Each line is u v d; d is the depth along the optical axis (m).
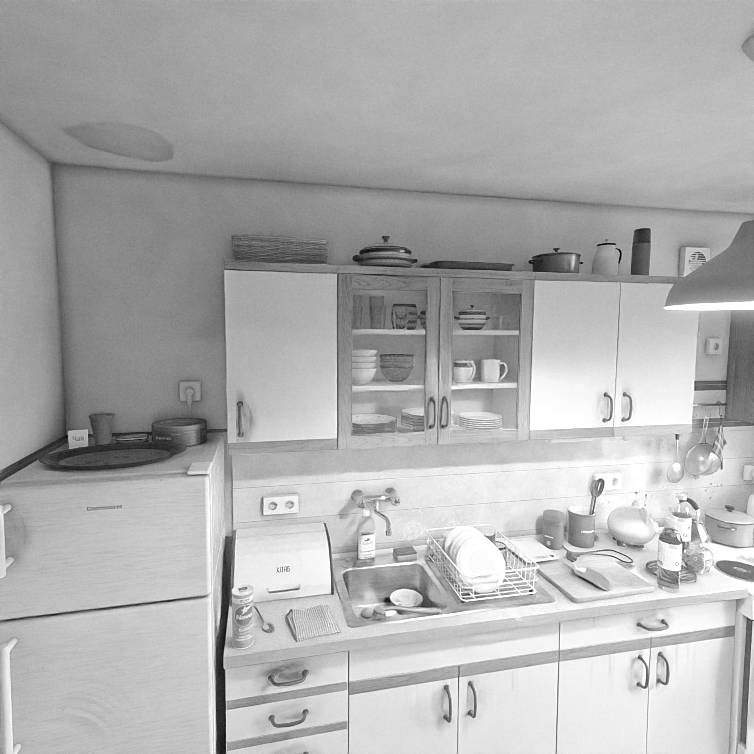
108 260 1.899
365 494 2.203
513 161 1.759
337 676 1.654
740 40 1.043
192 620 1.444
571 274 1.998
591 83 1.213
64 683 1.381
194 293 1.978
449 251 2.203
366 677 1.678
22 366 1.577
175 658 1.442
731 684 2.041
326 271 1.776
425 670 1.727
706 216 2.489
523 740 1.840
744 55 1.099
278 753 1.630
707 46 1.063
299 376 1.790
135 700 1.427
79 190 1.858
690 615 1.966
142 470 1.463
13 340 1.522
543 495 2.408
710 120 1.427
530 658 1.817
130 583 1.397
